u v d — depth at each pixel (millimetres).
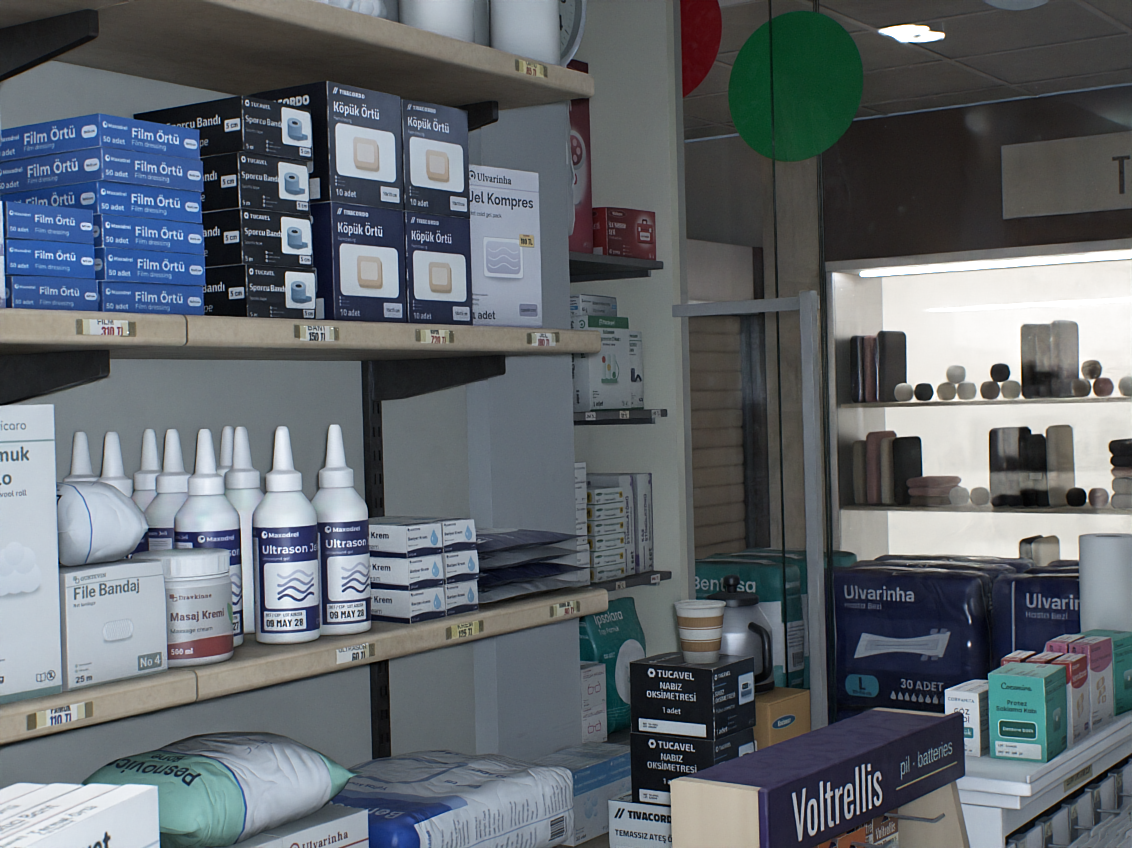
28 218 1441
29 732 1396
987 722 2108
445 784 2009
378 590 1866
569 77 2080
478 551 1959
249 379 2089
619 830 2278
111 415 1907
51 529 1445
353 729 2238
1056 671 2088
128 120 1530
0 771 1777
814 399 3185
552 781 2069
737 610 2361
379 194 1824
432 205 1900
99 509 1510
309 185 1775
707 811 1621
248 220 1676
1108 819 2191
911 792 1818
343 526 1761
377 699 2260
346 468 1785
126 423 1925
